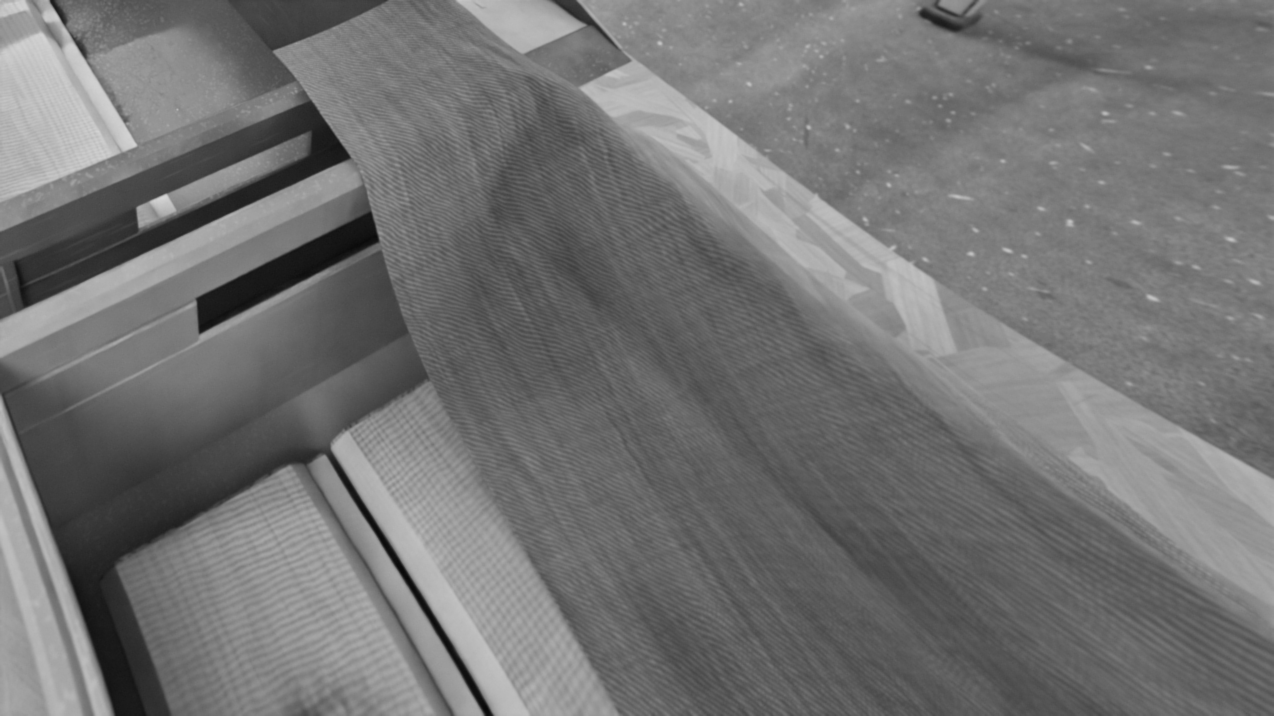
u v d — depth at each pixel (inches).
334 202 14.76
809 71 40.15
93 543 16.01
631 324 14.82
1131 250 33.01
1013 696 11.73
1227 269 32.82
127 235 16.68
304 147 23.71
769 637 13.80
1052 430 18.39
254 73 26.06
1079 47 41.40
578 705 13.43
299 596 14.50
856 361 11.99
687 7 44.02
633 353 14.86
